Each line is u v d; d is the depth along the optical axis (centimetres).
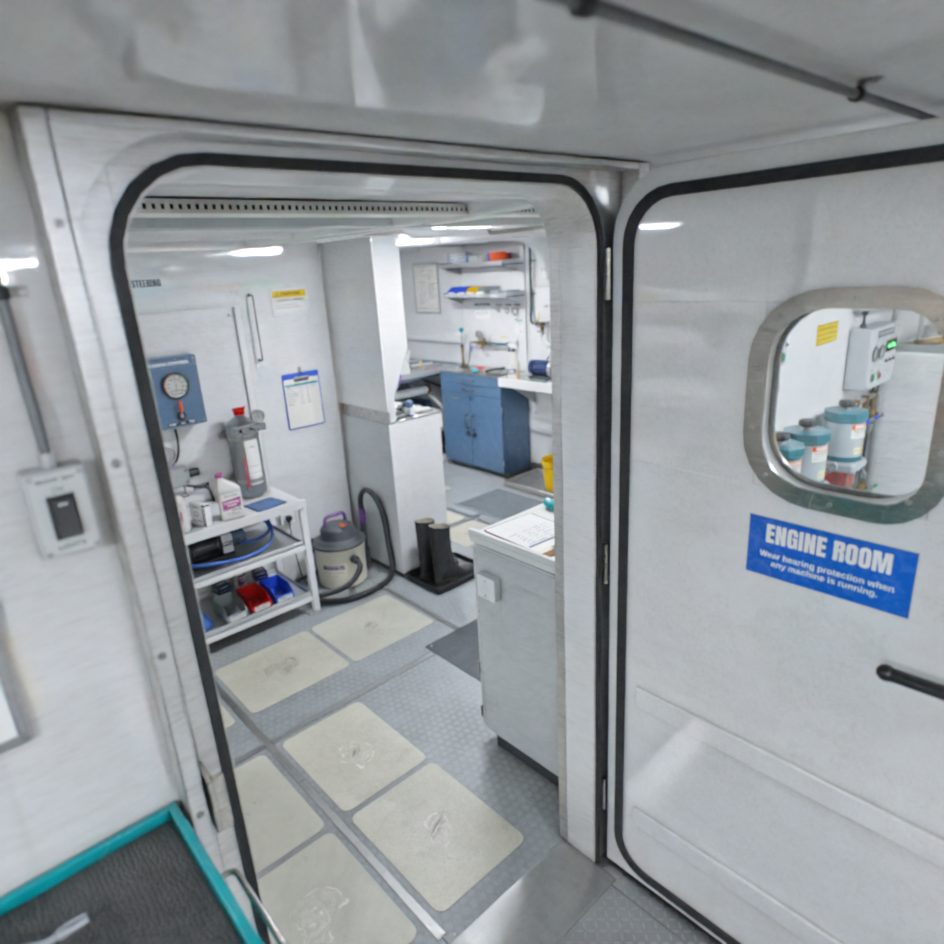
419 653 307.9
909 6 55.4
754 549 134.8
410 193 145.9
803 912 148.6
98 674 88.5
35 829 86.9
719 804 159.0
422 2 48.3
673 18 54.8
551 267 151.7
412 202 197.9
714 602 145.5
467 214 207.8
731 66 70.4
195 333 321.1
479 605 231.2
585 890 187.6
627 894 186.0
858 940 139.9
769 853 151.6
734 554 138.8
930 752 119.1
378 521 389.1
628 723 175.4
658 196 130.2
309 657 309.7
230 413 340.9
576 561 169.9
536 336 517.8
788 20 57.0
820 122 106.6
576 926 177.9
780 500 128.2
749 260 121.1
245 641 327.0
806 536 126.0
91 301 79.2
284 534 353.1
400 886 192.3
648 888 187.3
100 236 78.4
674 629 155.8
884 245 104.7
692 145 122.1
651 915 179.7
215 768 103.0
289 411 364.9
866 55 69.3
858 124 110.6
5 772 83.1
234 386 339.5
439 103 78.7
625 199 136.9
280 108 76.5
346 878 195.9
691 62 68.0
